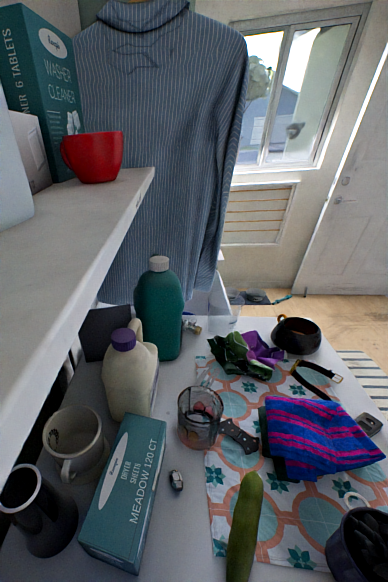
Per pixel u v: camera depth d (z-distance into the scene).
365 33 1.640
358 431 0.434
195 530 0.377
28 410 0.080
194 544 0.364
